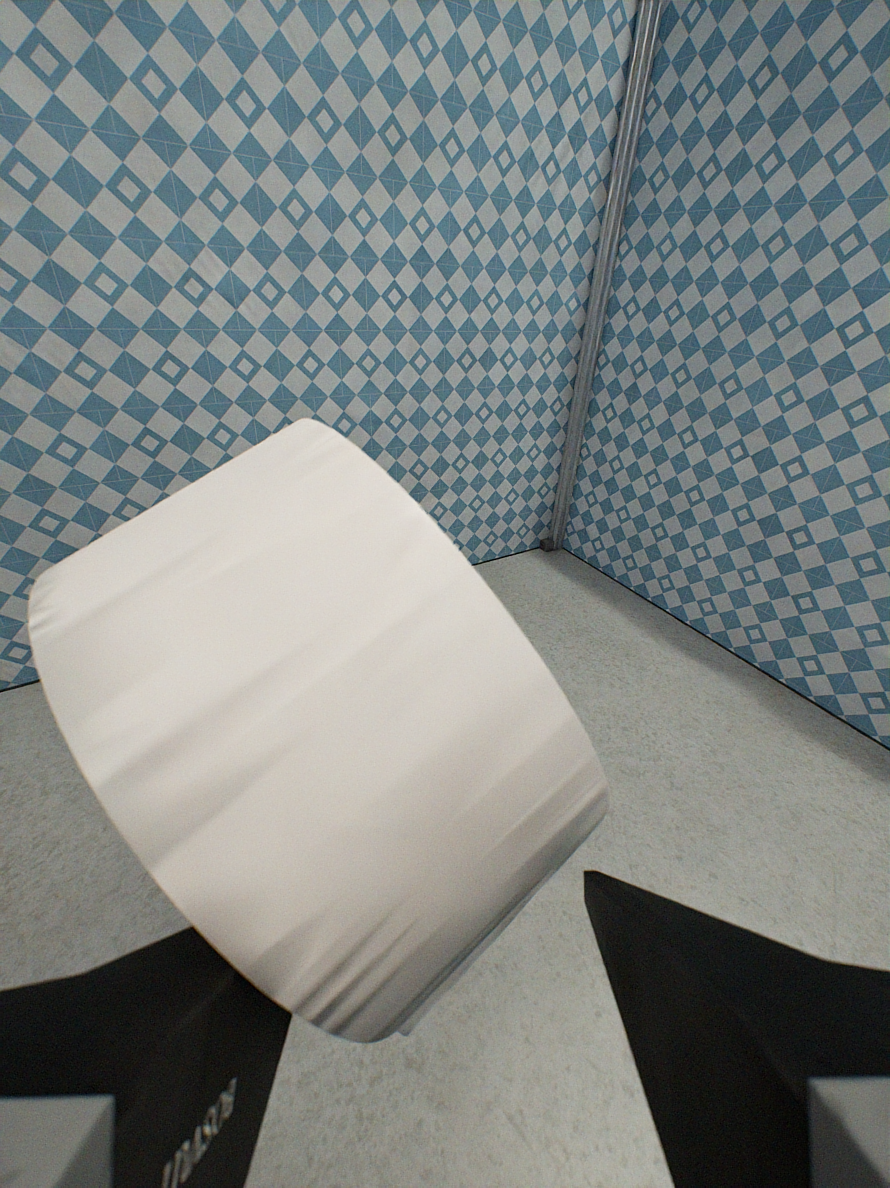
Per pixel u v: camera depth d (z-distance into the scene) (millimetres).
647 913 72
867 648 523
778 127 481
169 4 369
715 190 541
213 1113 50
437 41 465
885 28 406
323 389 559
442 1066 297
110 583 67
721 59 507
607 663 625
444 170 519
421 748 61
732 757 508
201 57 390
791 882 403
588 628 687
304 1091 285
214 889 54
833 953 360
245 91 412
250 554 66
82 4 348
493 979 335
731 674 620
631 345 674
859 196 443
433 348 605
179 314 458
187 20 377
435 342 603
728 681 609
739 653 648
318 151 456
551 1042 309
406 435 641
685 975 55
